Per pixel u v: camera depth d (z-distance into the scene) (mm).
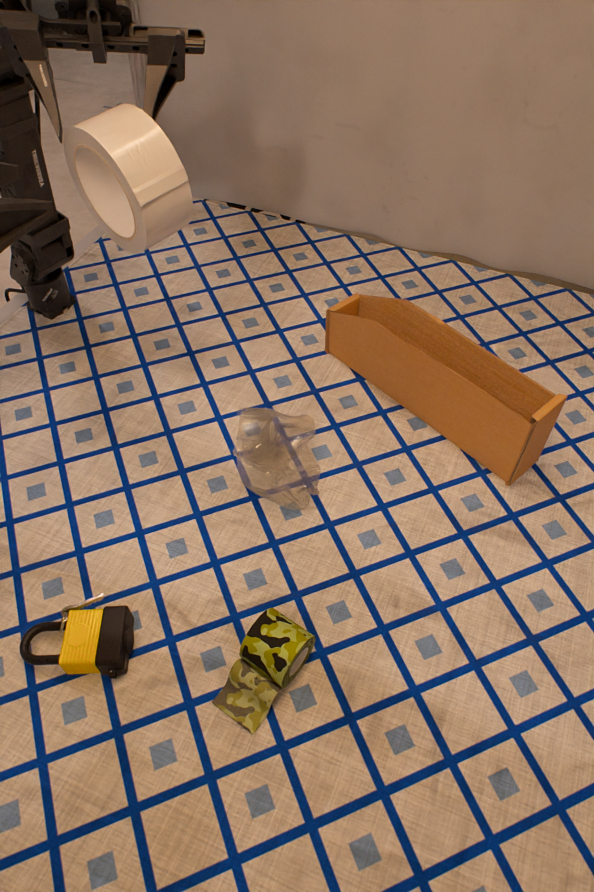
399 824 542
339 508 755
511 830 540
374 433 833
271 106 1042
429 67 901
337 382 893
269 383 890
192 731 588
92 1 488
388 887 512
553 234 1015
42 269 889
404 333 870
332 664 632
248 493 767
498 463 774
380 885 513
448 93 918
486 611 672
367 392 881
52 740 580
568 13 797
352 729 592
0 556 704
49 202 458
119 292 1019
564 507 761
